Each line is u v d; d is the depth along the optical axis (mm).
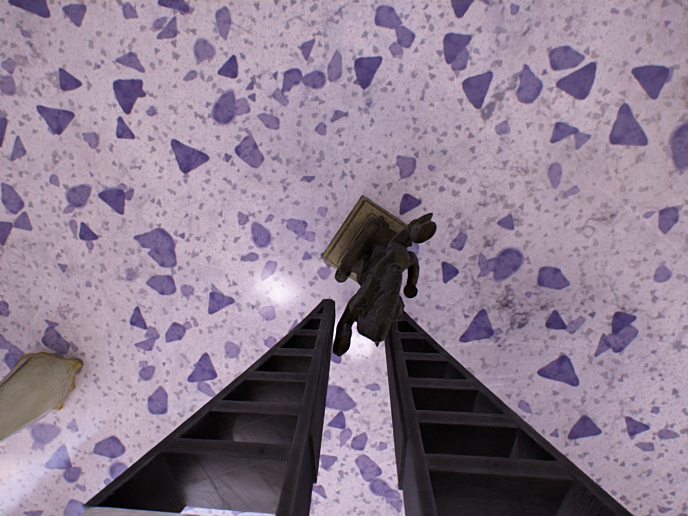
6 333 224
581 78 172
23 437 238
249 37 181
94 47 188
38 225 209
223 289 207
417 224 99
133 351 219
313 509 229
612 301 190
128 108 192
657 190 178
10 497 248
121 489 55
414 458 59
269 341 210
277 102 186
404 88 179
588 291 190
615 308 191
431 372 88
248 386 82
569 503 57
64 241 210
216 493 67
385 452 218
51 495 245
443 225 190
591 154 178
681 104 171
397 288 78
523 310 195
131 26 185
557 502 58
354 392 212
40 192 205
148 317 214
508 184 184
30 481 244
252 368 84
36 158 202
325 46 179
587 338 195
